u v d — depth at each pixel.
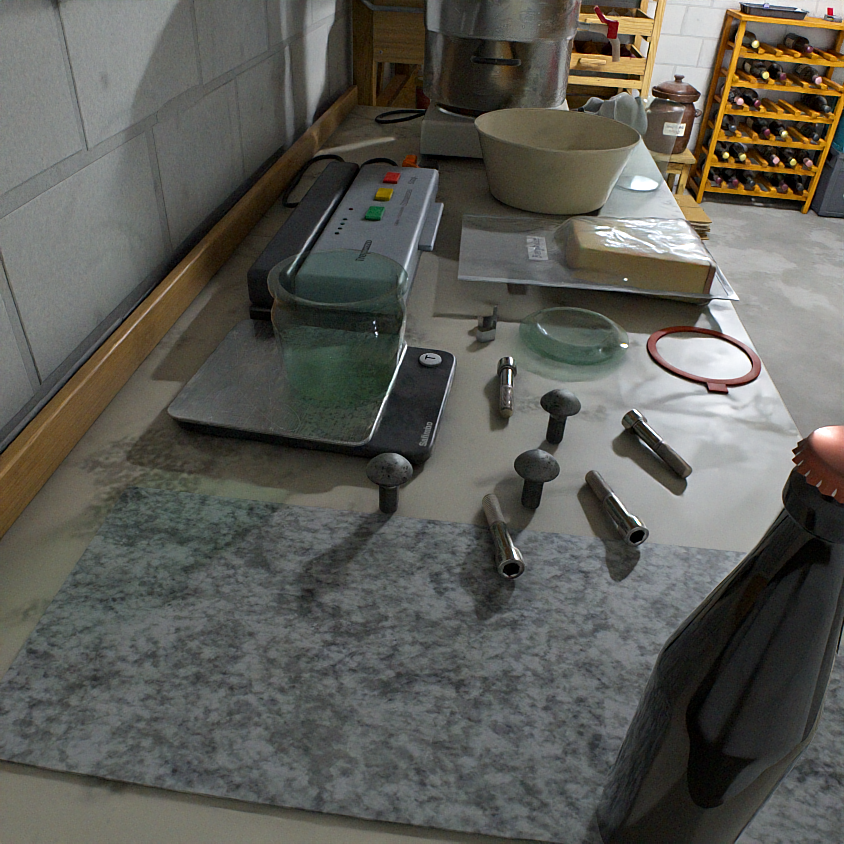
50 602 0.424
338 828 0.326
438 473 0.536
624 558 0.469
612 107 1.337
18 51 0.474
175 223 0.757
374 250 0.717
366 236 0.746
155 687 0.379
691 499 0.523
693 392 0.640
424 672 0.394
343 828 0.326
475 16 1.049
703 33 3.588
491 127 1.064
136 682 0.381
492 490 0.523
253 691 0.380
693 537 0.491
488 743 0.361
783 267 3.159
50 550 0.457
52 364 0.559
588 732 0.368
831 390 2.335
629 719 0.375
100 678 0.381
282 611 0.424
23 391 0.525
